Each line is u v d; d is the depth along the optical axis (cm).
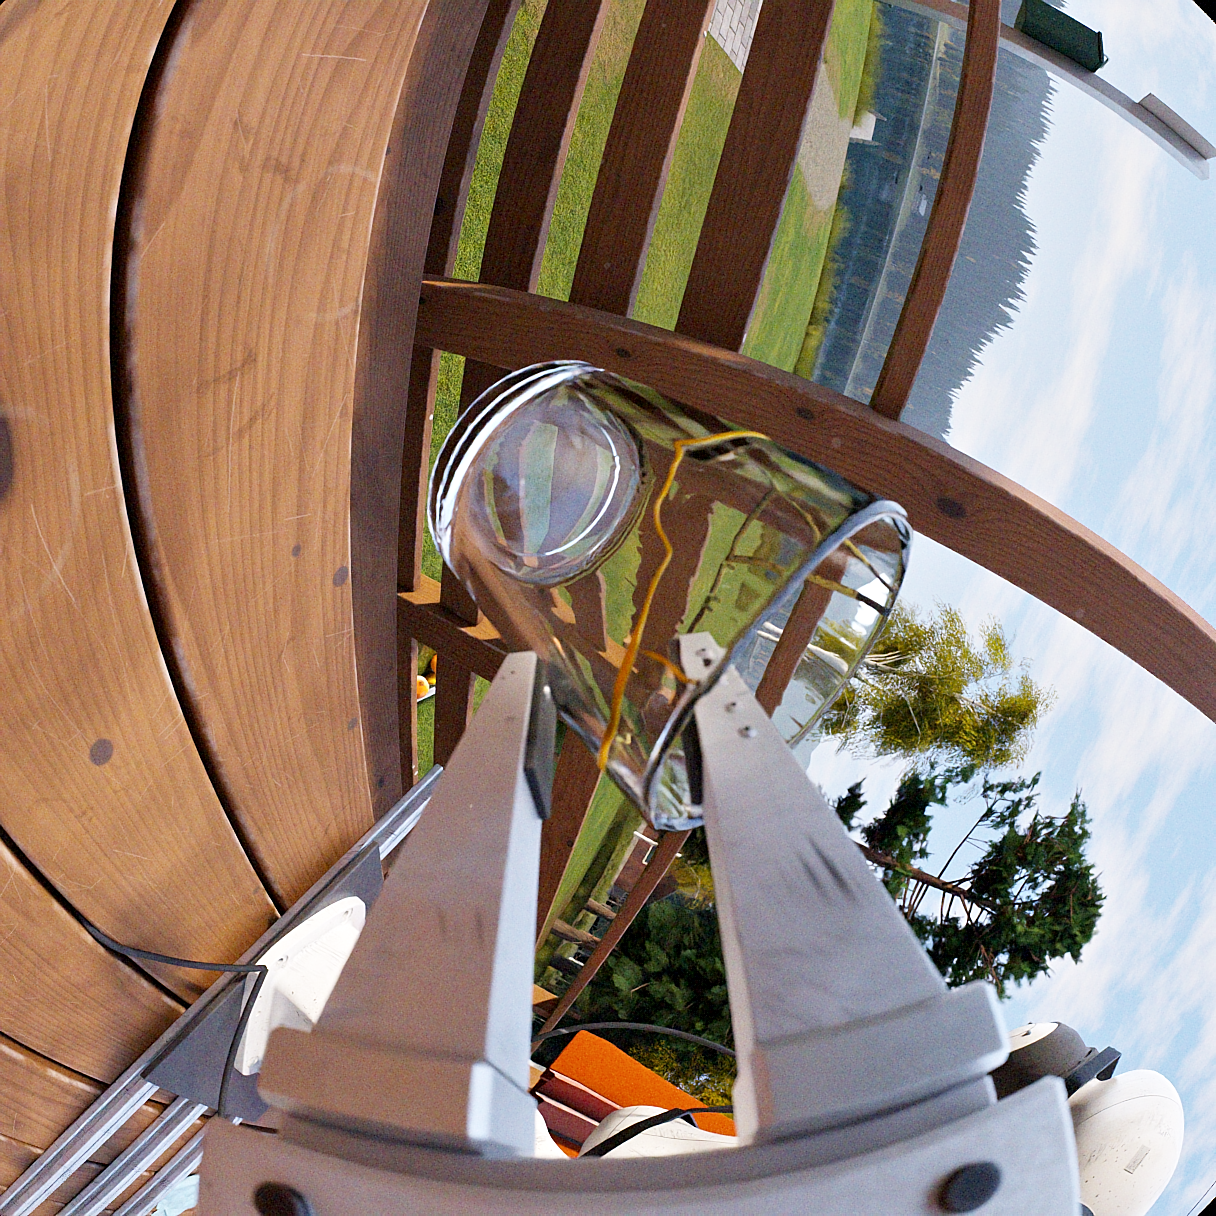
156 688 20.4
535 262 72.1
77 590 15.0
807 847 7.2
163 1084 20.6
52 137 5.3
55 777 15.4
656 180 59.4
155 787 21.6
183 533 19.2
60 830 15.8
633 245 65.3
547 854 137.6
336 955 35.3
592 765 113.7
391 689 102.0
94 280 10.5
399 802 48.4
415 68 40.1
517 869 8.0
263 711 28.1
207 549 20.8
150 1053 21.8
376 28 12.7
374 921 6.8
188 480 18.4
